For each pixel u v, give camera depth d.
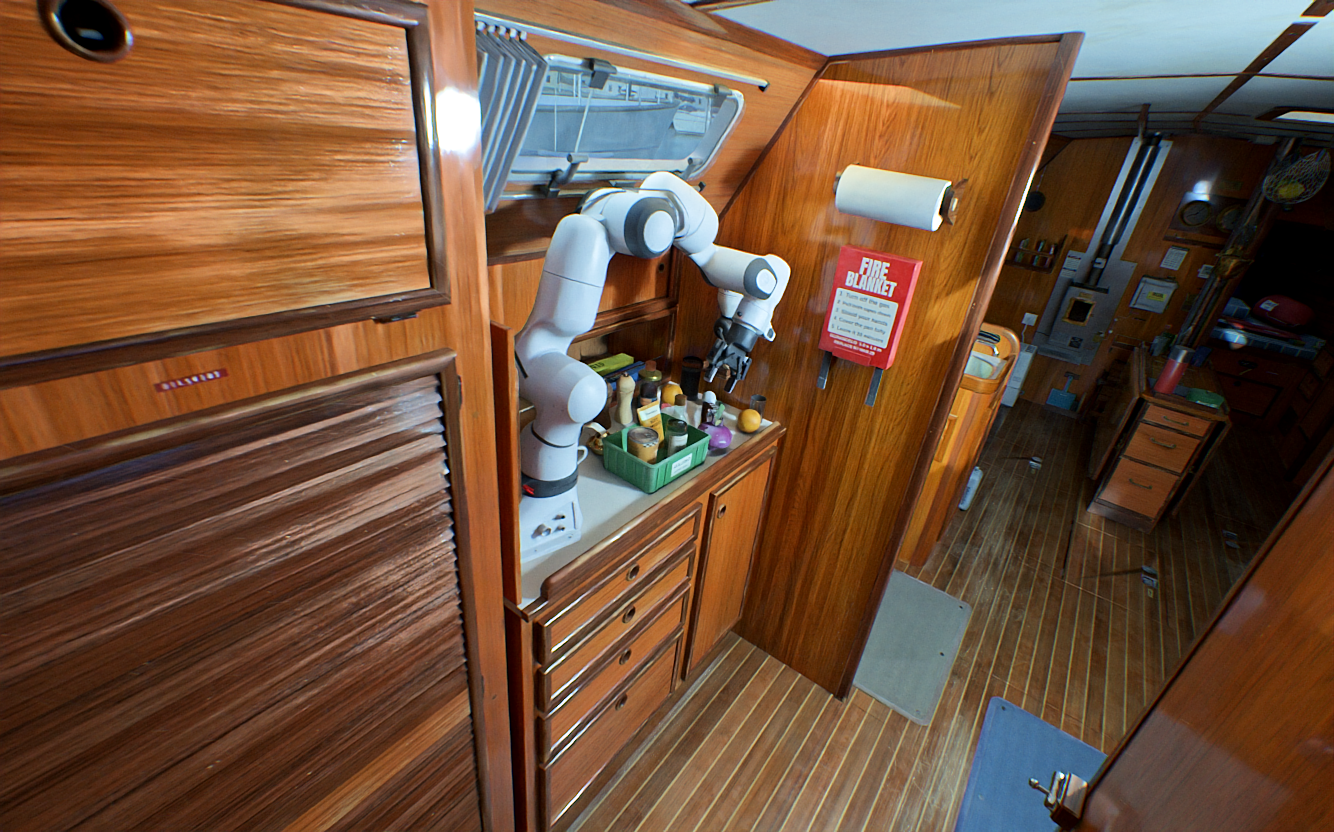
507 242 1.125
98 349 0.461
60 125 0.409
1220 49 1.219
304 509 0.655
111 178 0.438
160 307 0.488
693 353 1.893
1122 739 0.562
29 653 0.498
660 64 1.018
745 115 1.339
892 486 1.640
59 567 0.495
